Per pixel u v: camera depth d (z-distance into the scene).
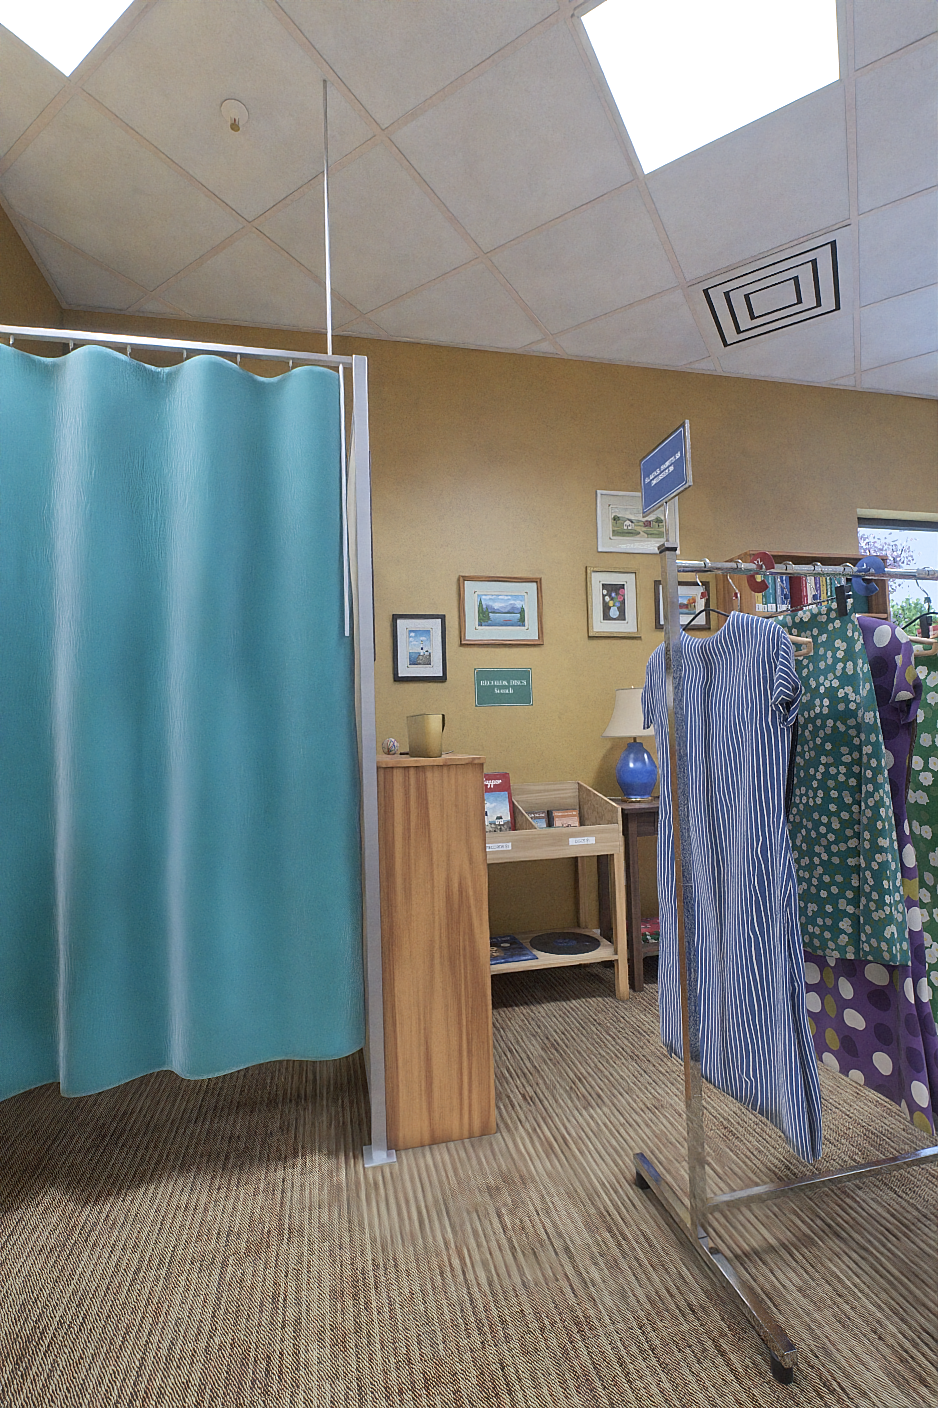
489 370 3.022
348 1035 1.629
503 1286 1.224
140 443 1.621
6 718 1.501
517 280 2.569
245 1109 1.853
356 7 1.576
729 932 1.267
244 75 1.731
